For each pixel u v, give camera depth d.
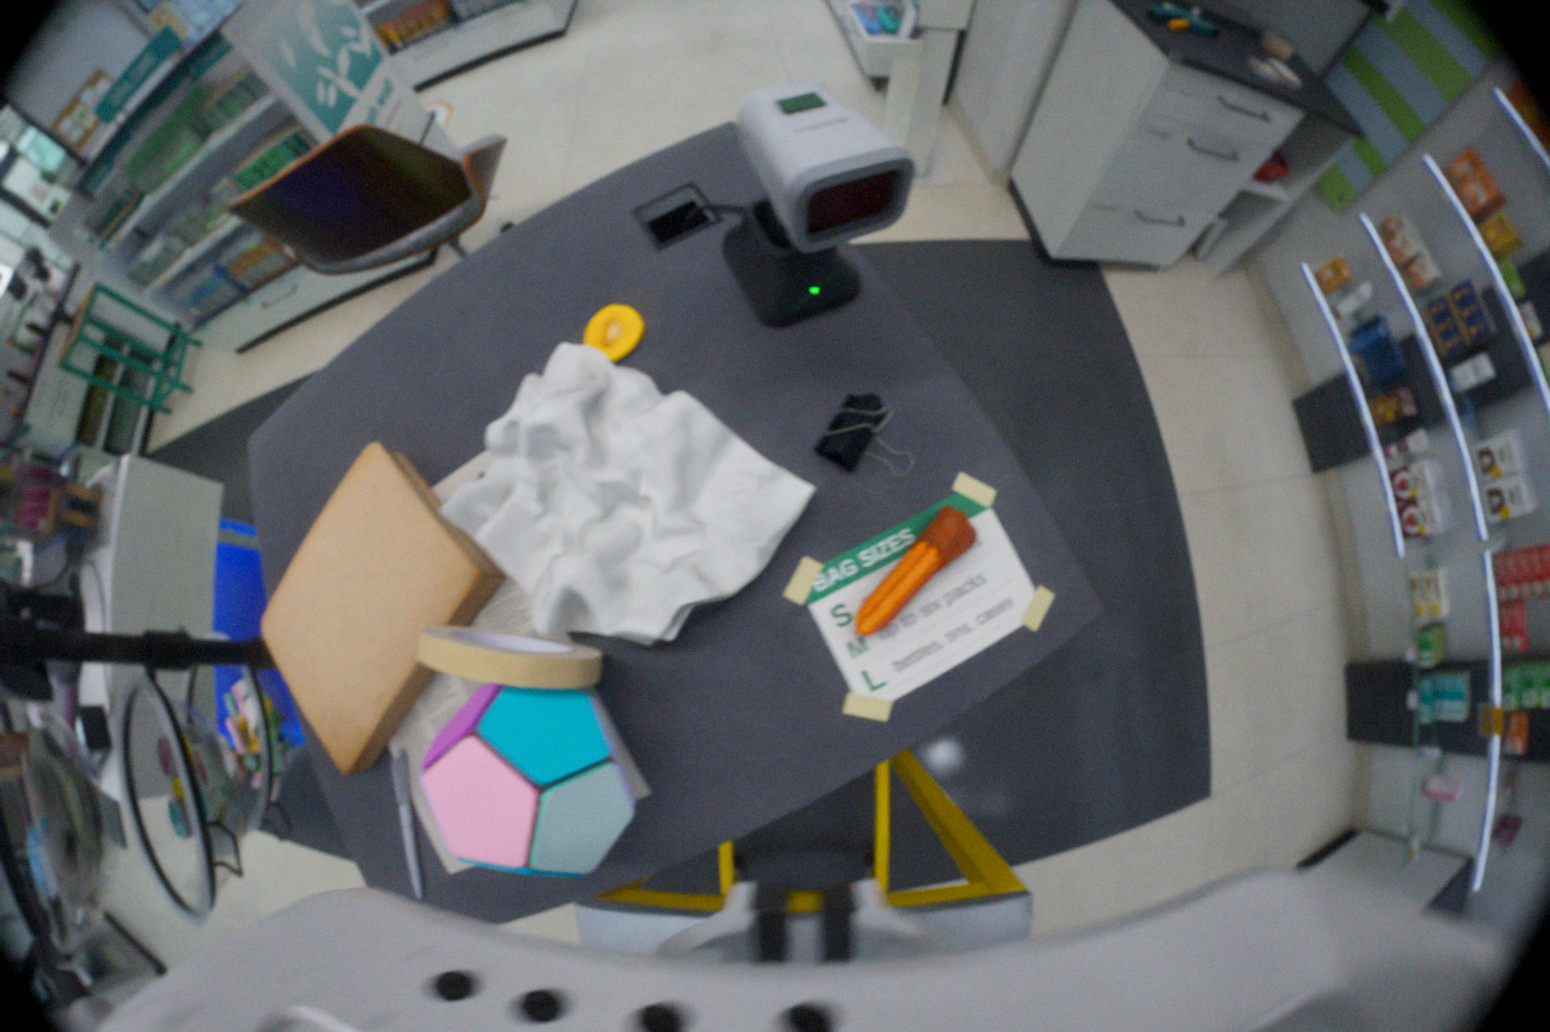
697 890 1.174
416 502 0.337
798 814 1.207
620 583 0.314
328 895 0.060
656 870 0.305
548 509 0.354
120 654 0.278
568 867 0.227
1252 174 0.883
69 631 0.218
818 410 0.366
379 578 0.327
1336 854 0.879
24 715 0.482
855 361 0.372
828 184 0.207
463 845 0.209
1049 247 1.399
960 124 1.642
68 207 0.591
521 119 1.857
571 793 0.229
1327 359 1.152
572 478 0.338
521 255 0.421
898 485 0.351
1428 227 0.570
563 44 2.014
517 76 1.972
